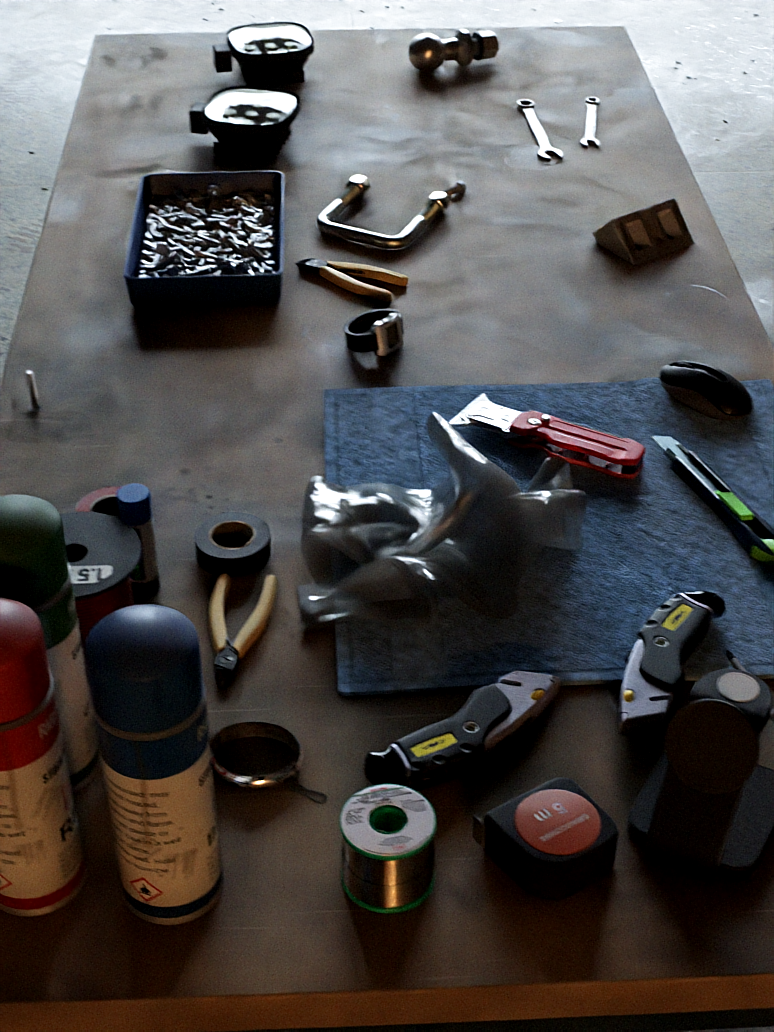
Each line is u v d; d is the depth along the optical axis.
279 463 1.391
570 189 1.817
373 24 4.645
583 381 1.496
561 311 1.599
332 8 4.751
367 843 0.979
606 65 2.114
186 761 0.918
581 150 1.901
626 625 1.214
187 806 0.939
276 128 1.846
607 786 1.090
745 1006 0.985
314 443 1.415
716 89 4.269
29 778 0.931
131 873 0.977
